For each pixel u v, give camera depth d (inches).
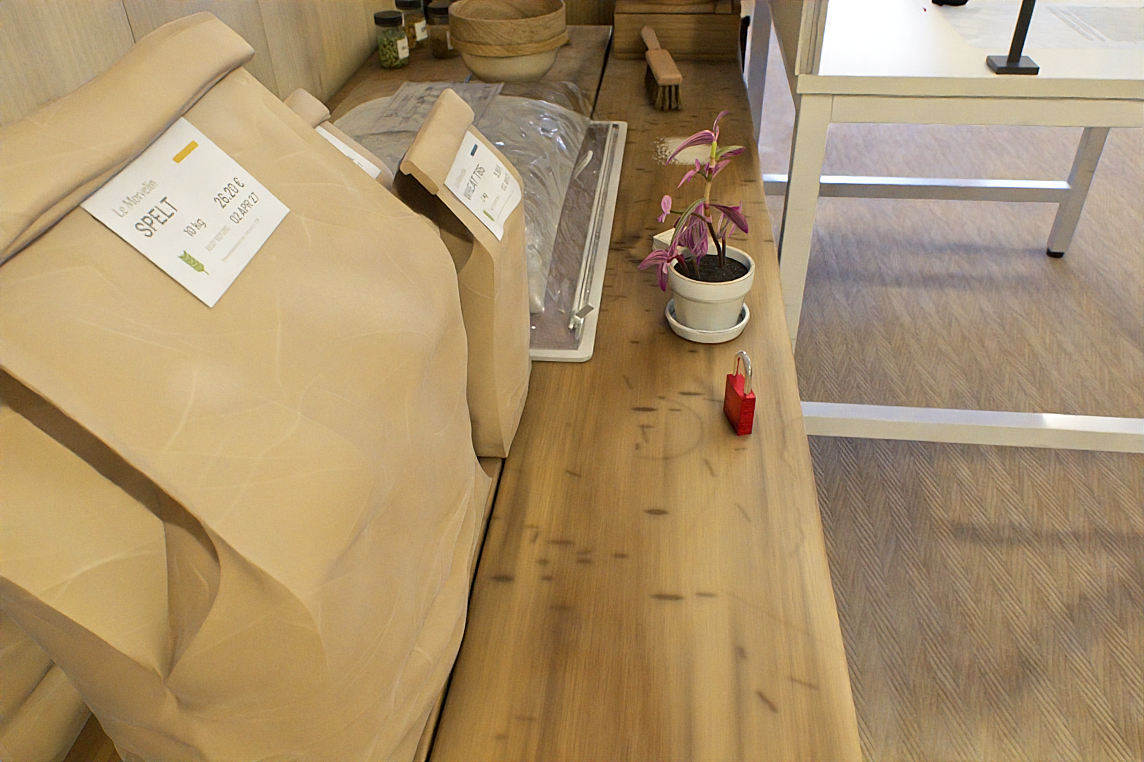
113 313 15.16
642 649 24.33
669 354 35.98
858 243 107.99
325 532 16.27
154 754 18.31
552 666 23.96
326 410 17.77
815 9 49.93
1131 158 127.20
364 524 17.44
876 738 54.74
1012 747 54.04
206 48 20.30
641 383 34.41
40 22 34.94
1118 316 93.23
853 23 60.79
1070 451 76.02
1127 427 64.82
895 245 107.34
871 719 55.81
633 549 27.36
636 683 23.46
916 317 94.02
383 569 18.89
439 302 23.59
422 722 22.18
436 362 22.91
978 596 63.53
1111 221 111.16
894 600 63.42
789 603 25.51
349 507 16.88
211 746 17.54
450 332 23.95
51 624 16.34
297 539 15.72
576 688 23.38
